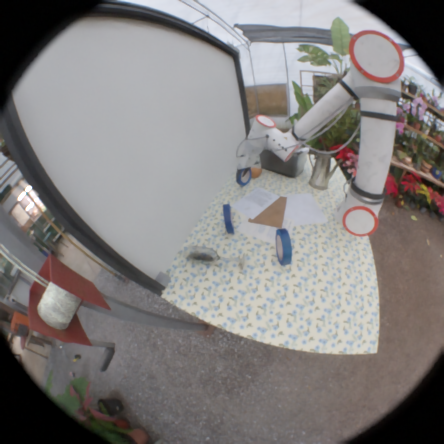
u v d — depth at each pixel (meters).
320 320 0.279
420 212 0.925
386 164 0.180
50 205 0.117
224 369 0.625
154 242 0.422
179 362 0.672
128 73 0.181
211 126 0.595
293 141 0.407
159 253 0.448
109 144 0.227
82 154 0.175
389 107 0.101
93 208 0.227
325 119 0.298
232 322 0.334
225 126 0.720
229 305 0.372
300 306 0.325
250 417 0.320
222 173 0.796
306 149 0.650
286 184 0.736
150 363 0.650
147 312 0.379
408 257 0.702
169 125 0.377
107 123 0.202
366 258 0.352
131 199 0.323
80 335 0.106
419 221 0.857
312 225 0.513
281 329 0.294
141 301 1.065
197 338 0.811
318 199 0.609
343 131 1.421
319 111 0.308
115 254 0.261
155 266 0.434
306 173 0.789
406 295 0.505
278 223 0.550
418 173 0.763
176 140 0.425
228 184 0.832
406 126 0.643
